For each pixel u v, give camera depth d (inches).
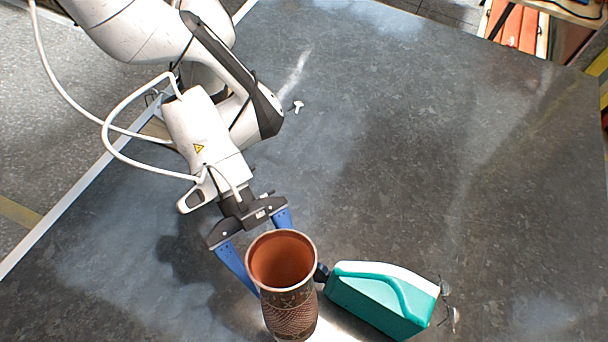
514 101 51.58
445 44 57.04
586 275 38.04
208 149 23.13
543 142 47.83
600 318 35.68
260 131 26.33
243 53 50.69
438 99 50.05
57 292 31.50
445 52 55.93
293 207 38.53
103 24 19.69
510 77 54.40
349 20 57.64
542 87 53.97
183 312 31.76
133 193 37.34
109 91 91.85
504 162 45.21
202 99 23.43
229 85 24.53
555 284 37.10
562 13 81.31
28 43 97.72
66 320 30.41
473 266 37.17
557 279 37.43
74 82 92.16
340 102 47.65
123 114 88.43
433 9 128.59
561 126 49.87
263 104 25.48
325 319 32.76
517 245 39.06
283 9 57.26
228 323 31.68
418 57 54.53
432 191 41.63
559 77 55.73
